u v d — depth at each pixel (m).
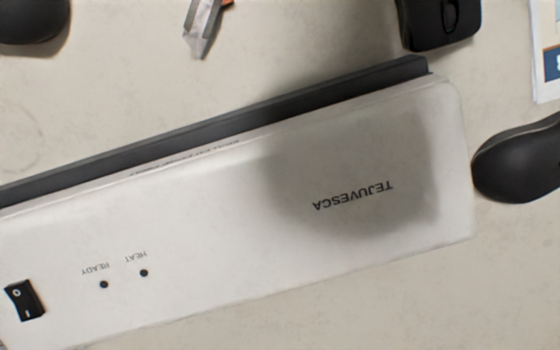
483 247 0.358
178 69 0.294
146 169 0.261
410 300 0.377
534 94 0.306
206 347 0.391
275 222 0.250
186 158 0.255
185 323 0.379
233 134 0.279
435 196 0.247
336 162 0.237
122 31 0.283
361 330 0.389
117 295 0.267
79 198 0.248
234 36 0.286
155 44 0.287
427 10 0.255
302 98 0.271
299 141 0.233
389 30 0.288
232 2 0.272
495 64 0.299
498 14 0.286
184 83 0.297
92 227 0.248
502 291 0.377
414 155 0.237
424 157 0.237
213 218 0.248
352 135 0.231
